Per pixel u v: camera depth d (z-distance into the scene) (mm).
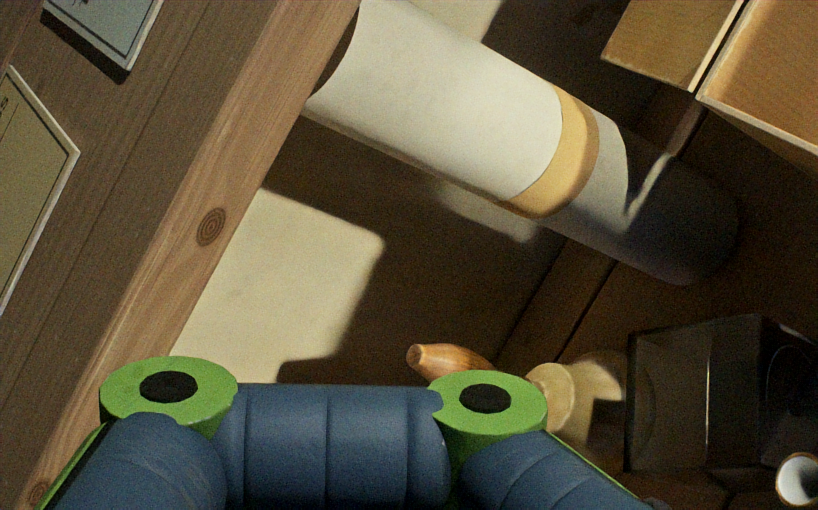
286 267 684
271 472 131
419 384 782
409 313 749
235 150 282
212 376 138
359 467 131
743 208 690
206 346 681
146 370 139
